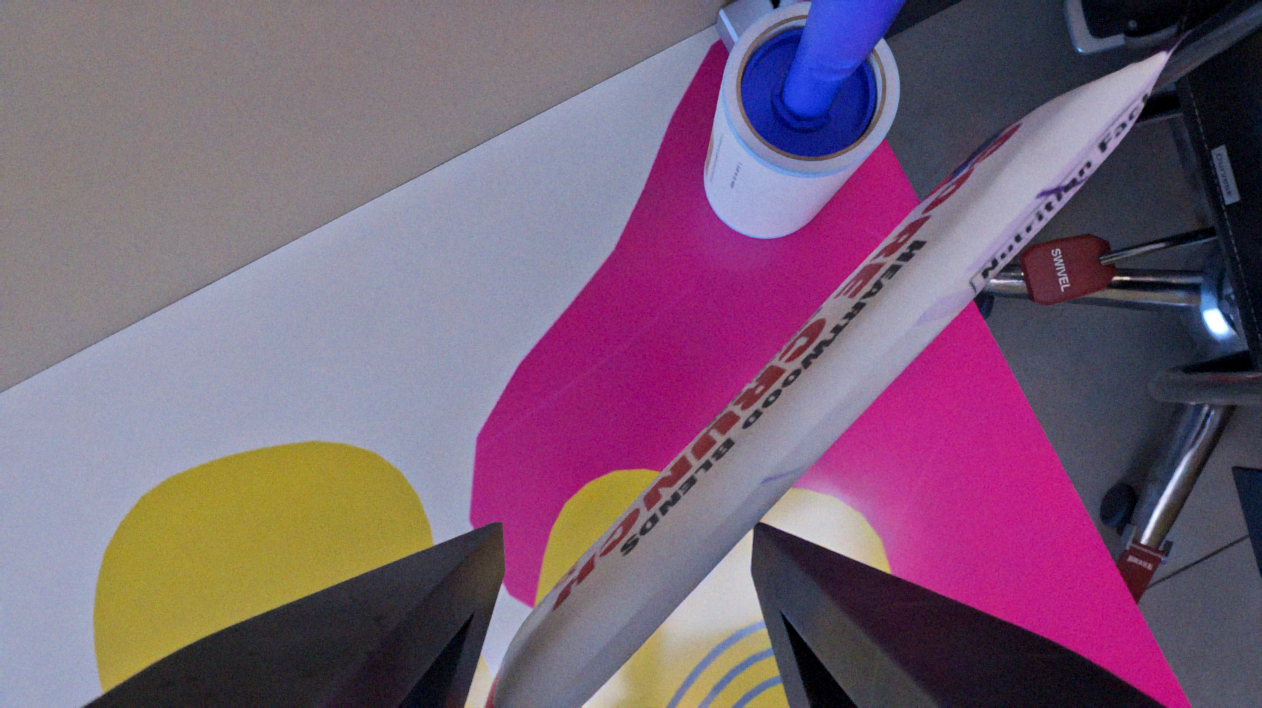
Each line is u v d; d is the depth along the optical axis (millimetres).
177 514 339
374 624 93
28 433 342
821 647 106
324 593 102
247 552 337
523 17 261
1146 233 1046
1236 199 581
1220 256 909
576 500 334
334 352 340
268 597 336
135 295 317
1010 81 1060
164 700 73
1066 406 1038
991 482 330
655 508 125
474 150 343
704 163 340
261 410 340
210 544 338
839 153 237
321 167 292
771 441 117
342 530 337
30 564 340
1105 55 1059
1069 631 326
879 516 331
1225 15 461
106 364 343
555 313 338
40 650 338
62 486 341
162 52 195
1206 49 483
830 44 186
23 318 289
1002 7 1065
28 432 342
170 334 343
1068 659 83
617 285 338
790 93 233
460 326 339
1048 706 73
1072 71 1059
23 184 216
